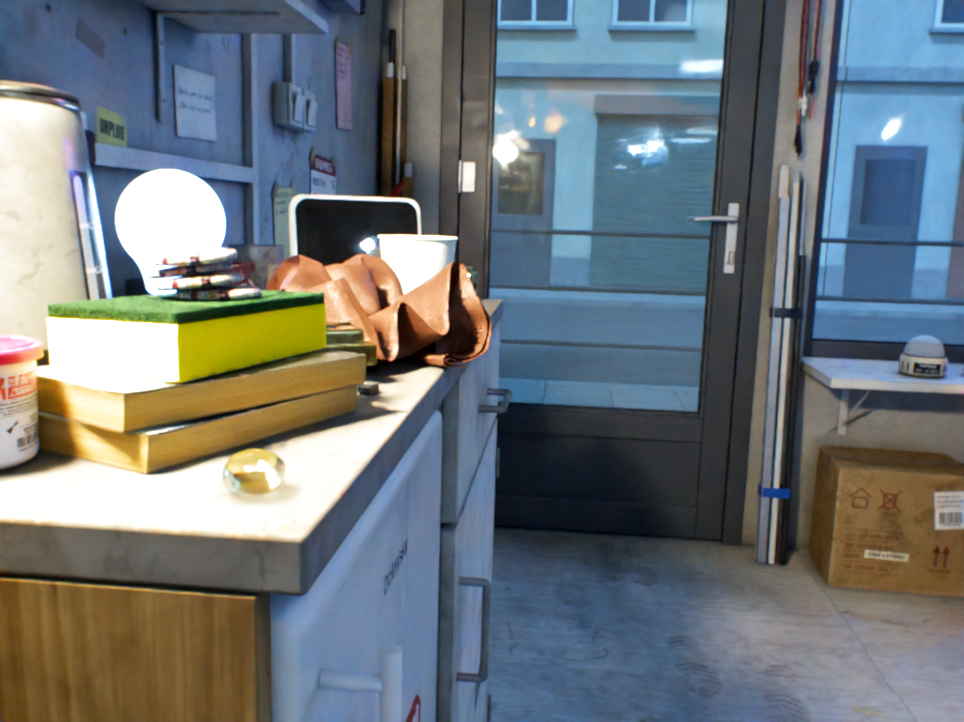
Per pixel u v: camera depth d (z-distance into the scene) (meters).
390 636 0.647
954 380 2.399
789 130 2.567
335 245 1.282
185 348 0.458
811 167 2.578
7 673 0.387
